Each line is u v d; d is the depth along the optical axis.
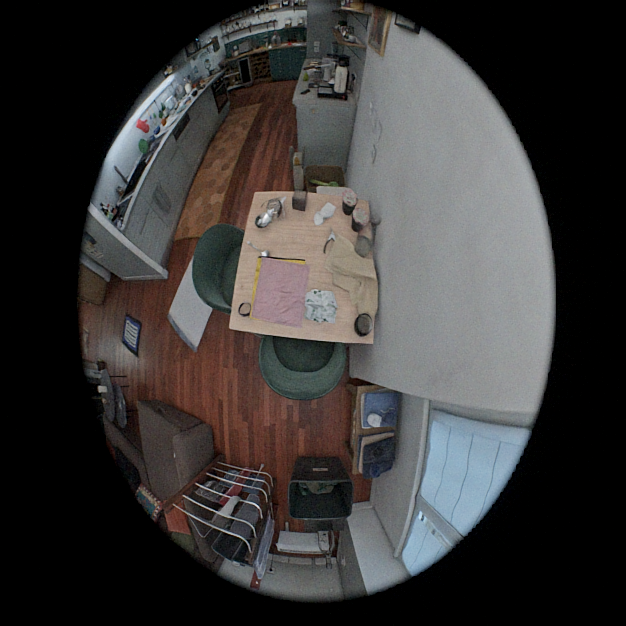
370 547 0.686
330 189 1.472
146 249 1.287
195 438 1.029
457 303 0.353
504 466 0.175
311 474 1.093
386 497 0.997
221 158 2.159
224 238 1.181
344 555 0.858
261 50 2.001
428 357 0.473
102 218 0.568
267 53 2.276
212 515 0.893
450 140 0.295
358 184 1.388
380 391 1.118
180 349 1.554
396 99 0.533
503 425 0.265
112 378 1.313
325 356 1.160
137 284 1.684
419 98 0.371
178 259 1.777
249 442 1.404
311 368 1.145
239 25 1.358
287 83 2.846
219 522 0.589
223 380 1.523
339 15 0.898
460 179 0.297
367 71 0.801
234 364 1.564
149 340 1.538
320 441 1.441
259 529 0.665
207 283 1.077
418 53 0.260
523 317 0.145
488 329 0.240
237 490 0.939
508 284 0.186
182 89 1.410
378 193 0.930
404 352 0.639
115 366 1.372
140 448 0.983
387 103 0.631
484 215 0.238
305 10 1.342
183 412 1.355
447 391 0.358
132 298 1.635
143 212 1.143
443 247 0.409
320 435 1.455
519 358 0.145
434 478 0.521
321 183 1.963
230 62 2.300
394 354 0.729
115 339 1.467
